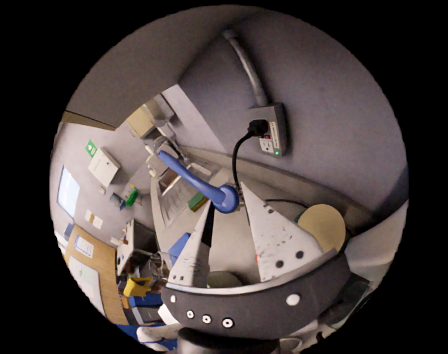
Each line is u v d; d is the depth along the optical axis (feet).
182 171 0.548
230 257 0.964
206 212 0.432
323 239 0.364
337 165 0.454
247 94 0.573
